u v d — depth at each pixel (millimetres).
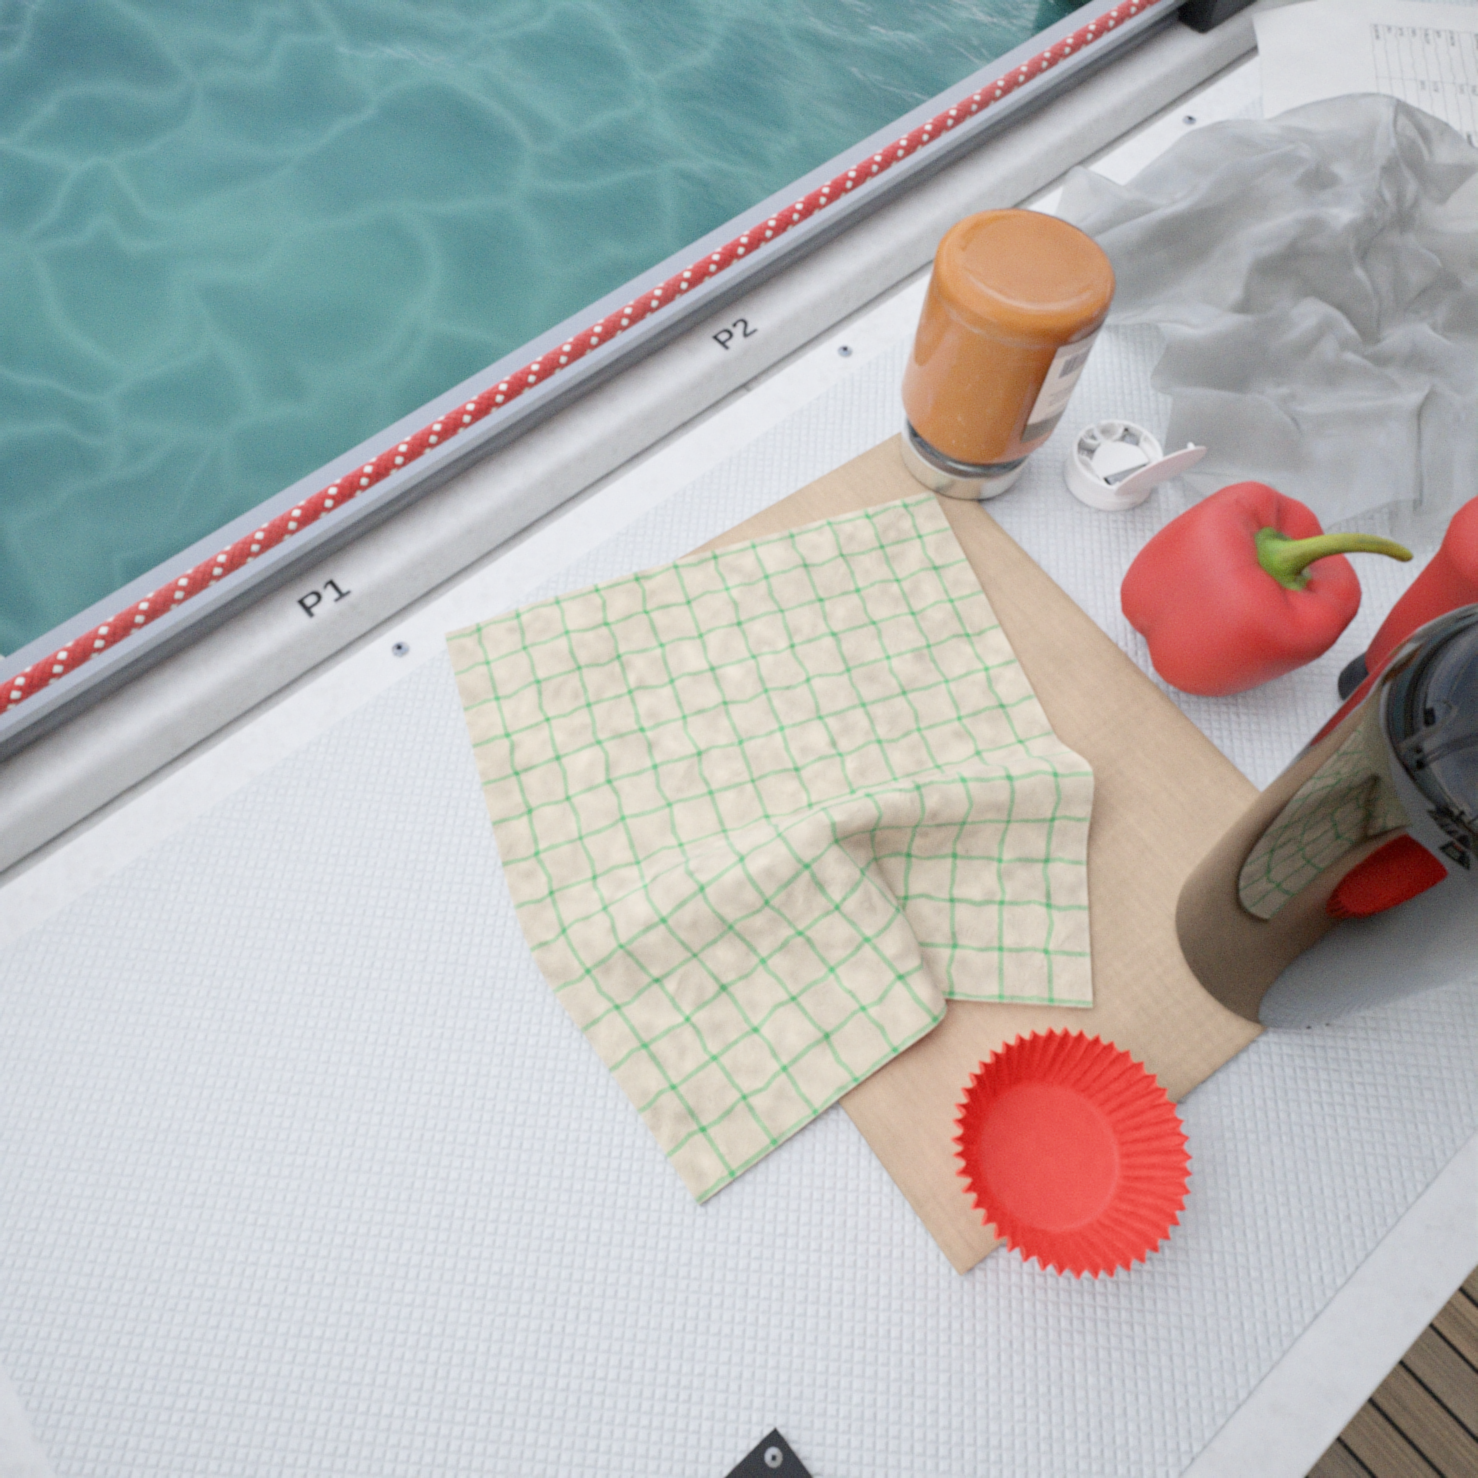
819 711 456
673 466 524
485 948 423
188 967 422
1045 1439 351
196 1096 401
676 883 408
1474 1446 1058
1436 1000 408
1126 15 615
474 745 457
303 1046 408
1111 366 545
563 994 411
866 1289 370
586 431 552
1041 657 469
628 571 497
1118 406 534
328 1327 368
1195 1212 379
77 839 447
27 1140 396
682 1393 358
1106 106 653
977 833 422
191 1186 388
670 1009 408
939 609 476
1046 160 644
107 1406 360
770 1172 387
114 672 488
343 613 514
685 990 409
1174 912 420
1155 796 440
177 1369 364
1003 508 509
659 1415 356
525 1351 364
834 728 452
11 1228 383
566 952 415
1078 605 480
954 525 500
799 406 539
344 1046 408
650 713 457
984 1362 360
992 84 587
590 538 507
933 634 471
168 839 445
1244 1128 390
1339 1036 403
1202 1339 362
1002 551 493
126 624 450
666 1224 380
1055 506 509
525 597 492
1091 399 536
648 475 522
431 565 532
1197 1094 395
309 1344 366
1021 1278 371
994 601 482
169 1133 396
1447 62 639
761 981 406
